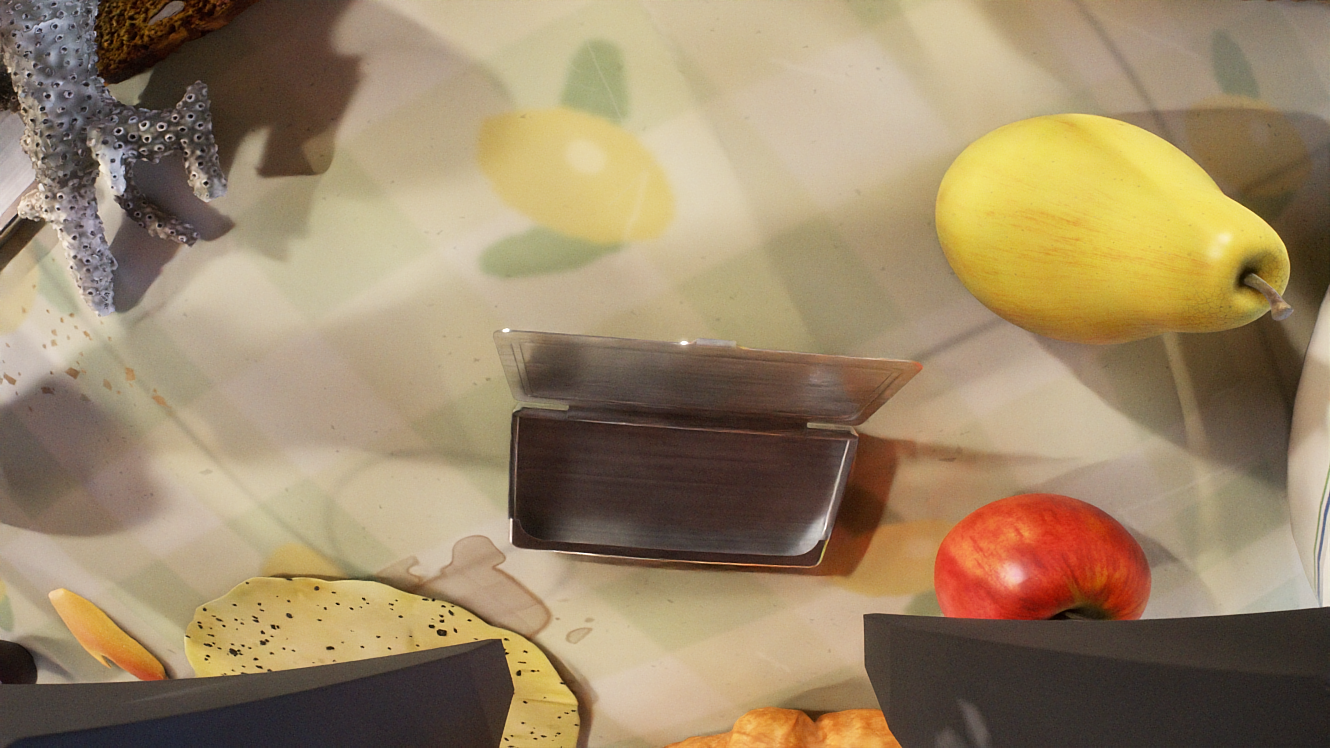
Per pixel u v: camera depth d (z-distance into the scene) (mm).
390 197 211
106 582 268
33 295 220
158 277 219
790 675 278
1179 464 244
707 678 279
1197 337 226
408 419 237
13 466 247
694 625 268
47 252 214
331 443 240
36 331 225
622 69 197
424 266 218
